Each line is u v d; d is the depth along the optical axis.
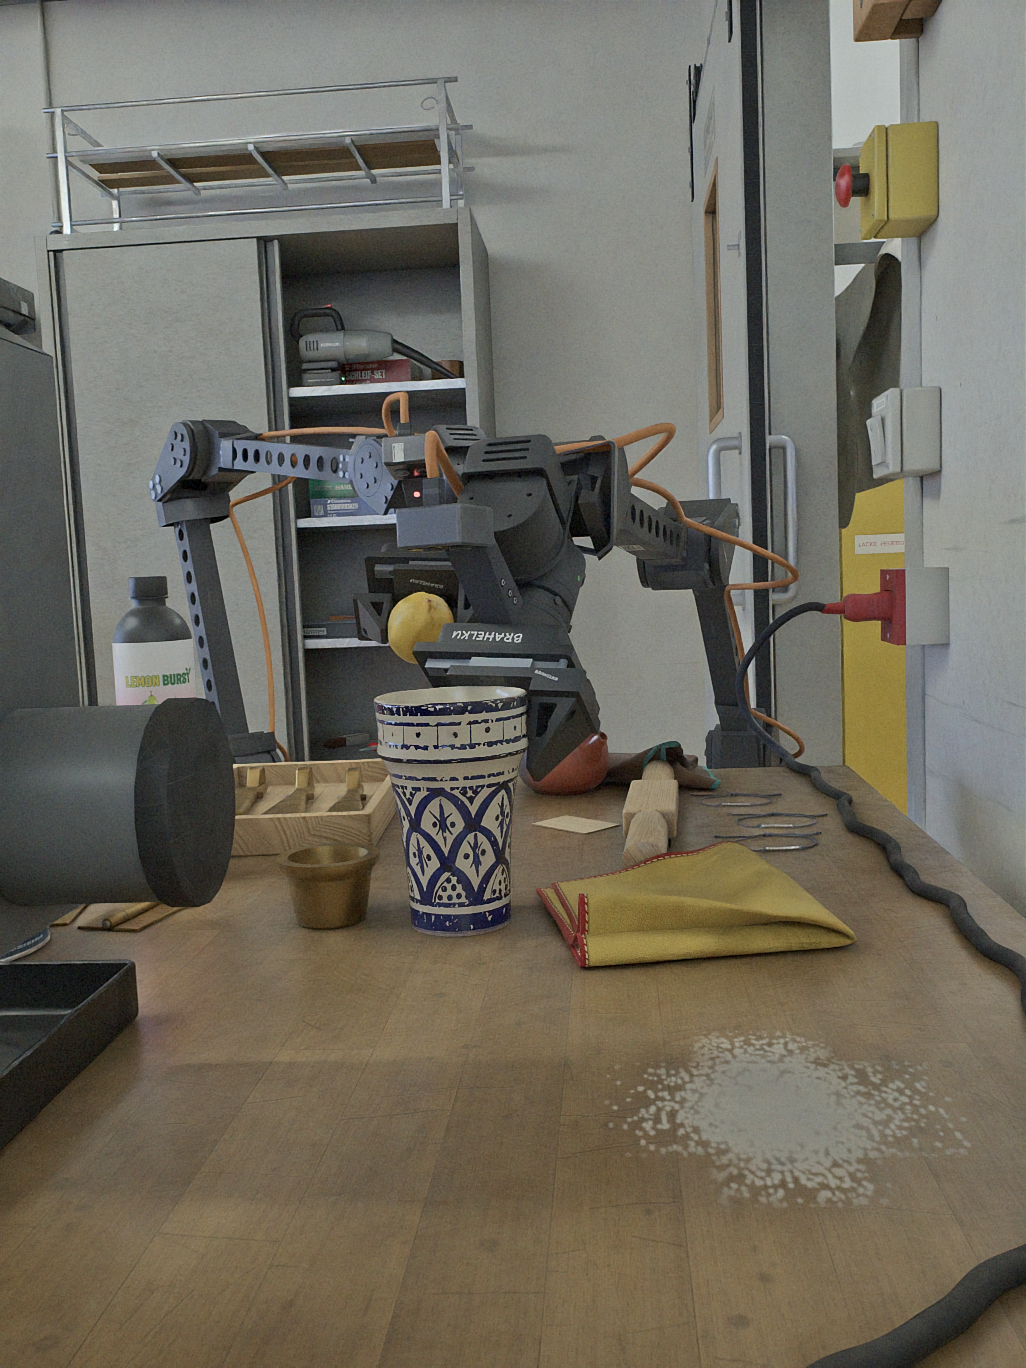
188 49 3.772
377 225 3.303
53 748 0.437
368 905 0.773
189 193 3.817
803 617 2.445
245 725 1.486
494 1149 0.443
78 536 3.480
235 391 3.385
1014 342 0.982
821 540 2.427
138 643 0.822
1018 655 0.998
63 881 0.439
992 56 1.011
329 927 0.724
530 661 0.740
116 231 3.360
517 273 3.764
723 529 1.219
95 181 3.616
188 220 3.825
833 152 2.383
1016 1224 0.380
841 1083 0.486
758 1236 0.379
